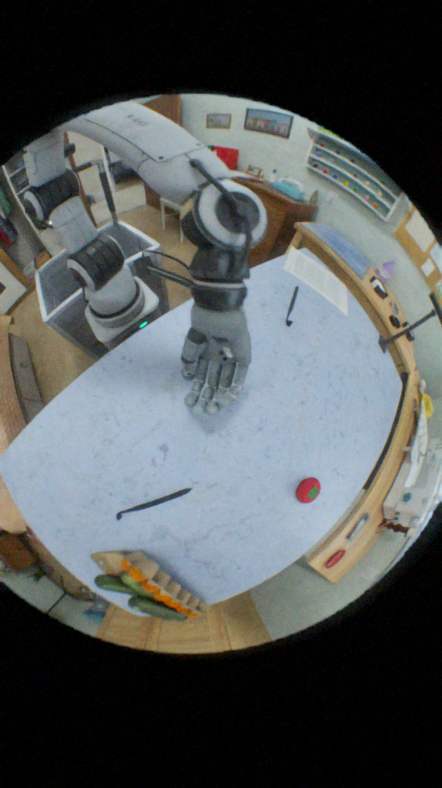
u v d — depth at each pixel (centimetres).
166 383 35.9
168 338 38.4
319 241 50.7
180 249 148.0
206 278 15.9
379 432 32.2
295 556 23.1
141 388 35.5
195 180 8.1
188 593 15.7
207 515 28.7
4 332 78.7
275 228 72.6
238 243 12.3
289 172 47.1
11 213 45.9
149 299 56.0
